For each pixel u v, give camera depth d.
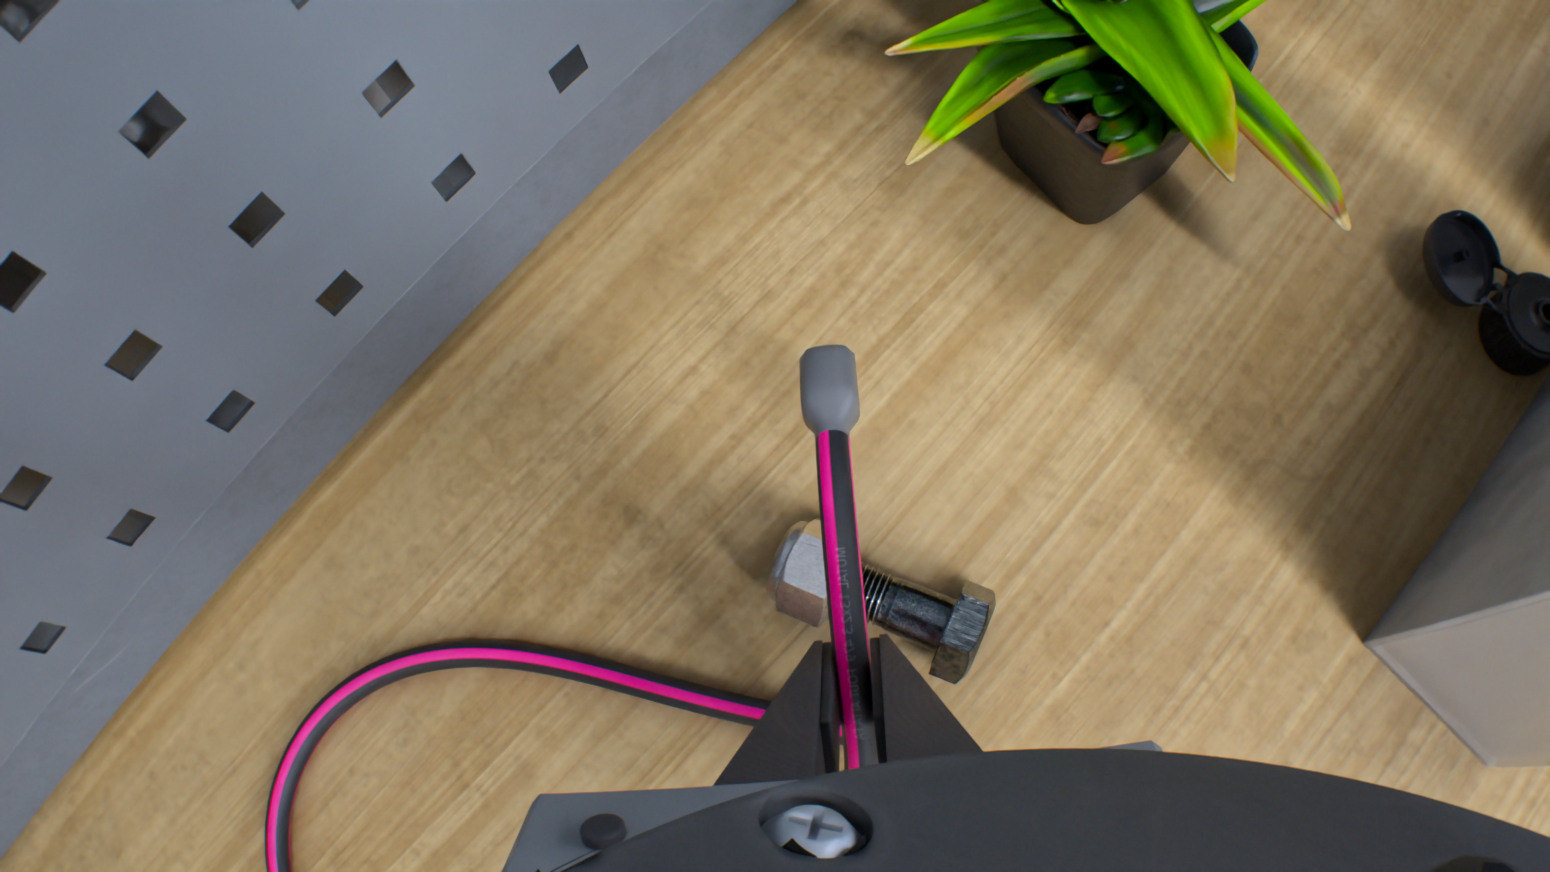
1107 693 0.261
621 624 0.277
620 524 0.285
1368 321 0.284
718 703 0.262
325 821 0.267
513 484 0.291
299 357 0.239
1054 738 0.259
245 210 0.246
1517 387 0.273
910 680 0.196
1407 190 0.295
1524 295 0.263
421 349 0.278
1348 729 0.252
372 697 0.277
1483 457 0.269
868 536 0.279
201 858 0.266
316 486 0.296
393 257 0.244
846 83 0.320
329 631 0.283
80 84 0.146
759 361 0.296
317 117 0.196
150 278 0.185
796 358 0.295
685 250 0.308
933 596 0.256
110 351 0.188
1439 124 0.301
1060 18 0.246
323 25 0.181
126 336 0.189
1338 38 0.313
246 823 0.268
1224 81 0.224
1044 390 0.286
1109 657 0.264
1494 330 0.270
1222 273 0.292
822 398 0.227
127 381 0.196
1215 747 0.254
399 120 0.215
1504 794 0.241
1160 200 0.300
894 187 0.308
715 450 0.289
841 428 0.223
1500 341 0.268
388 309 0.255
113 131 0.158
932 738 0.174
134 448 0.210
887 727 0.179
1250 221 0.296
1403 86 0.306
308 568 0.289
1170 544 0.271
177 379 0.209
